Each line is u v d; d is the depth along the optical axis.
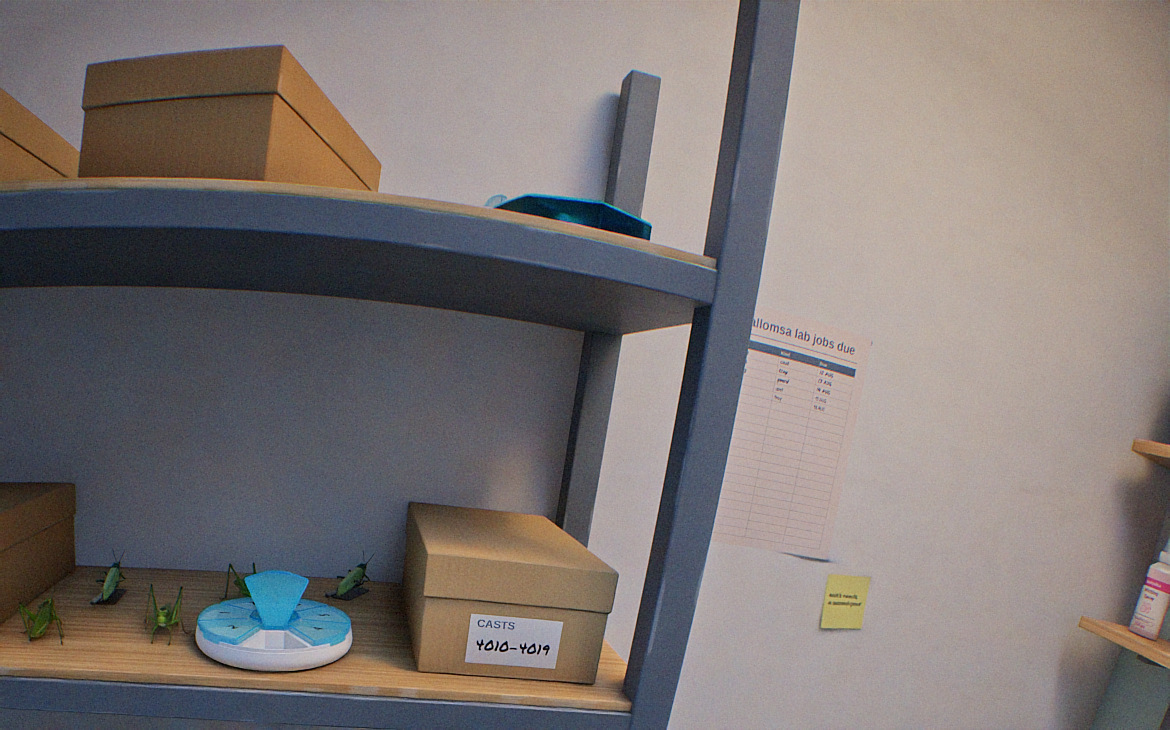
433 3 0.568
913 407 0.842
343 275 0.545
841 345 0.794
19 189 0.351
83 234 0.388
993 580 0.978
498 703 0.566
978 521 0.930
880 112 0.665
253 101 0.365
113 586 0.650
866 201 0.716
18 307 0.636
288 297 0.690
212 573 0.776
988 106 0.665
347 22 0.566
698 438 0.493
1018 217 0.737
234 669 0.536
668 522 0.526
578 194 0.684
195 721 0.879
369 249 0.431
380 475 0.791
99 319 0.661
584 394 0.741
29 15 0.495
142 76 0.357
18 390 0.674
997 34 0.618
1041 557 0.975
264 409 0.737
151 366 0.694
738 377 0.477
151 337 0.681
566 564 0.564
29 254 0.443
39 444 0.704
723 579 0.910
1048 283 0.782
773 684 0.991
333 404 0.748
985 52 0.630
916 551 0.936
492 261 0.433
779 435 0.835
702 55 0.623
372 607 0.727
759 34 0.367
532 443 0.801
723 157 0.423
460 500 0.818
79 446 0.715
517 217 0.415
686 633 0.558
